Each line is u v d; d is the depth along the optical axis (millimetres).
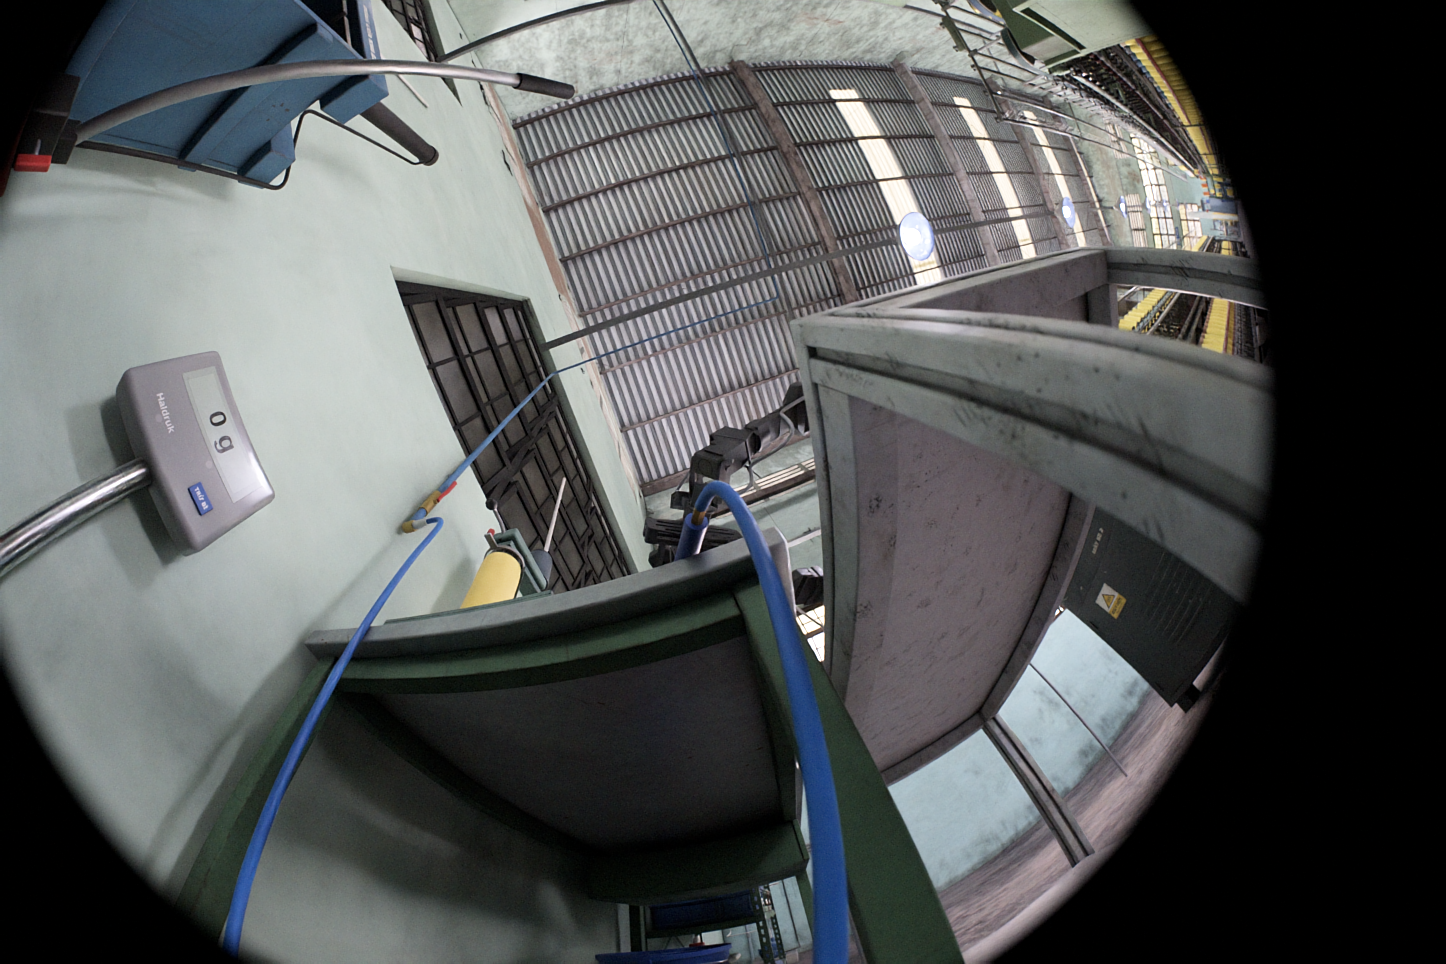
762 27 5589
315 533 498
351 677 327
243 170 355
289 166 452
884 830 83
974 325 100
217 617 262
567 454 3052
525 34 4732
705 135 7727
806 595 774
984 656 338
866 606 225
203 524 241
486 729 402
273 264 519
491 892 332
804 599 778
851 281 7506
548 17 1917
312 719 218
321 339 643
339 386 673
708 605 318
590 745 412
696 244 8096
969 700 385
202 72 139
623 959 187
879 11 4297
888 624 285
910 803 1388
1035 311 167
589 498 3108
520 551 951
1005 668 367
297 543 452
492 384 2001
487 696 377
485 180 2771
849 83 7200
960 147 7167
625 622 333
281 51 203
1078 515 247
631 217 8113
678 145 7795
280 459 471
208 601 259
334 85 330
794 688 127
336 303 714
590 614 337
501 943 222
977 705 404
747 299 8245
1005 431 79
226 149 292
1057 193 6847
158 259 253
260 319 478
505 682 315
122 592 141
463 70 359
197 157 243
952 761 1494
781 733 363
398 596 638
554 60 5857
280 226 541
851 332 158
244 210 434
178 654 182
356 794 296
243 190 426
